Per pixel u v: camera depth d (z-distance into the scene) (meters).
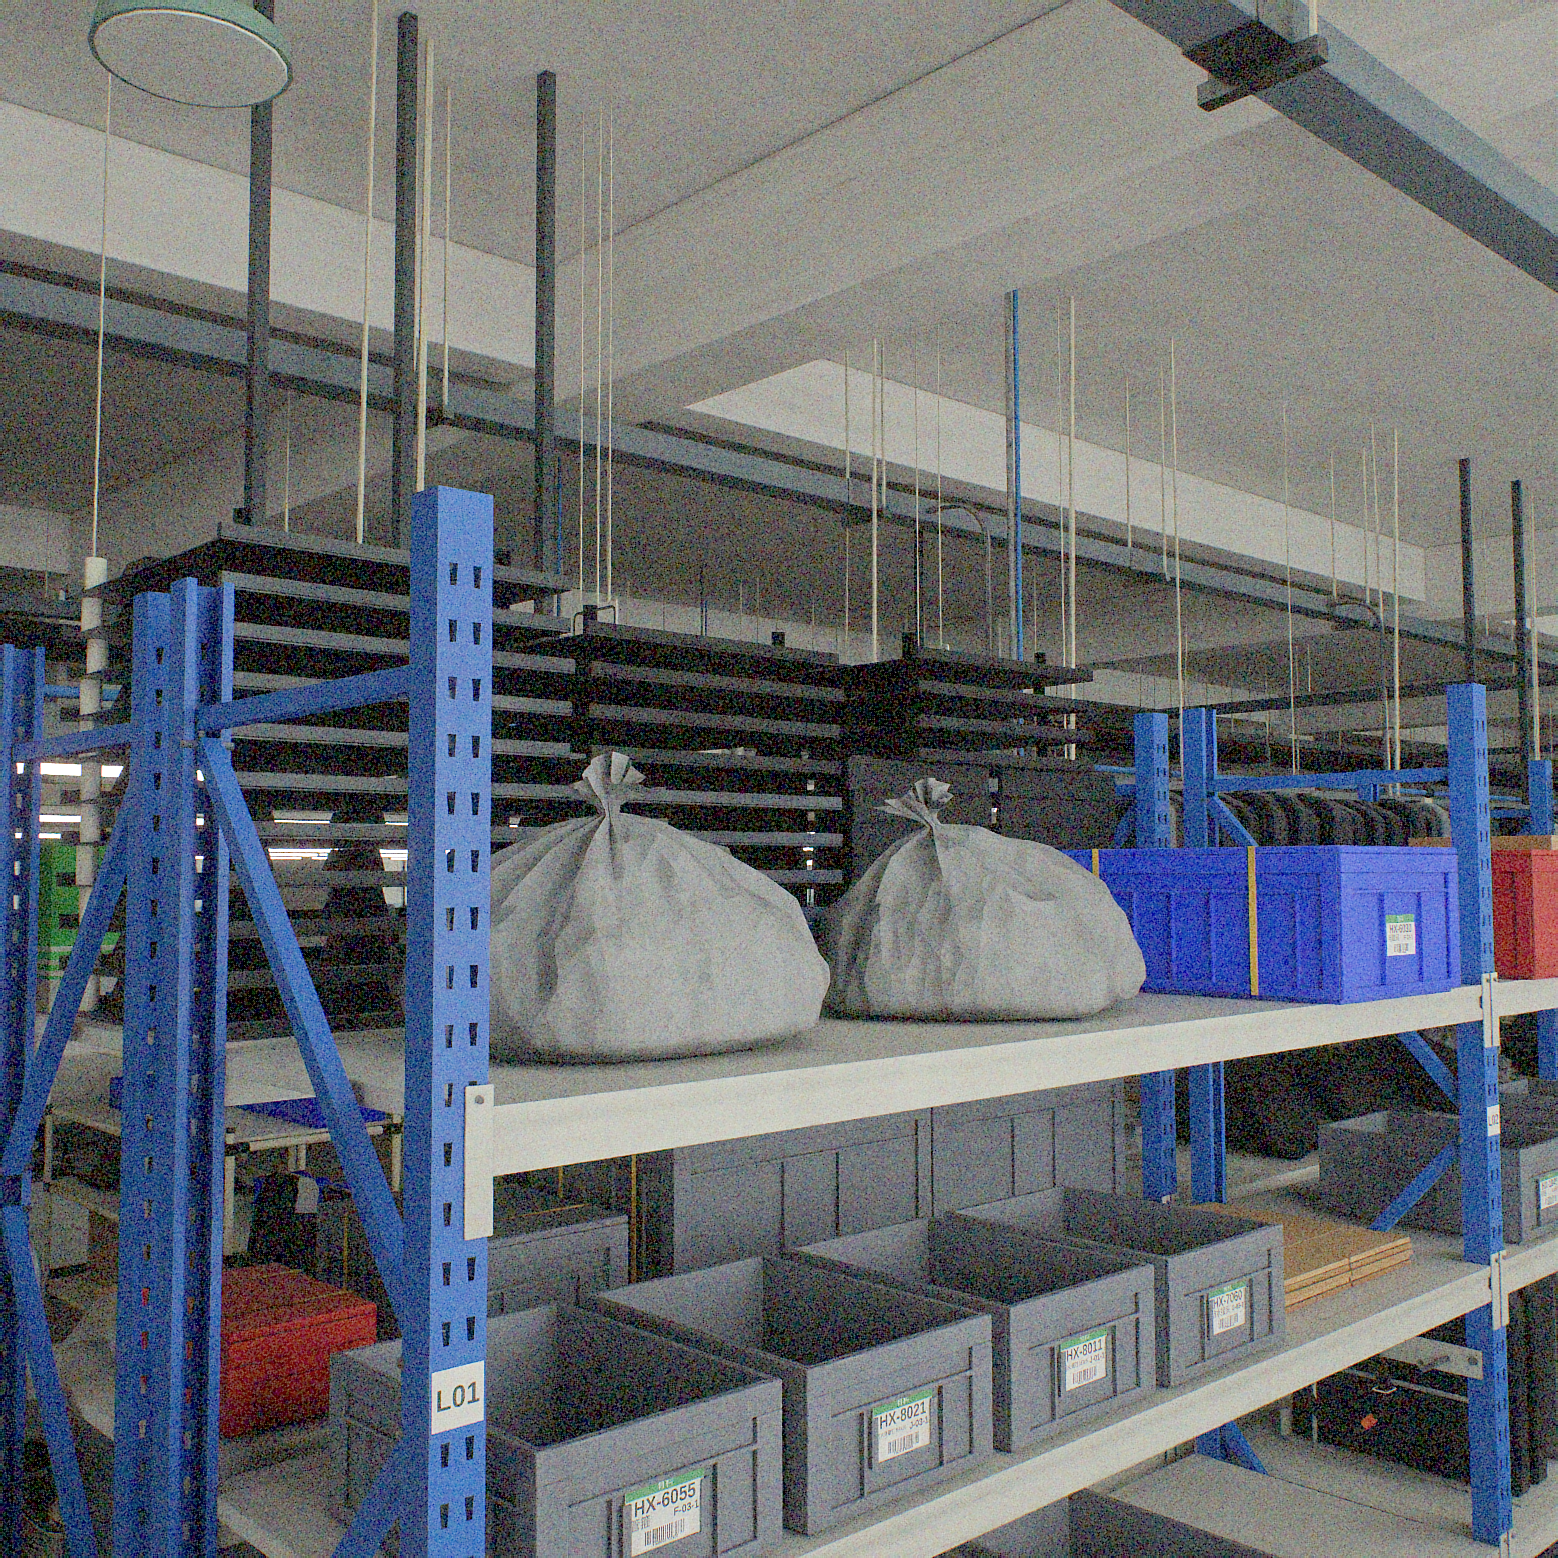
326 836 1.974
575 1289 2.215
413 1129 1.318
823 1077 1.610
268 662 2.117
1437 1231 2.949
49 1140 5.971
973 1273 2.234
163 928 1.744
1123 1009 2.266
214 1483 1.707
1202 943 2.498
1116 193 4.492
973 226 4.793
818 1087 1.611
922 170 4.963
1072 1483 1.861
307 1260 3.719
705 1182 2.415
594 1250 2.241
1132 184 4.434
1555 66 3.792
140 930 1.796
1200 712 3.160
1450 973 2.555
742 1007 1.668
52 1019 2.055
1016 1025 2.034
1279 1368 2.206
